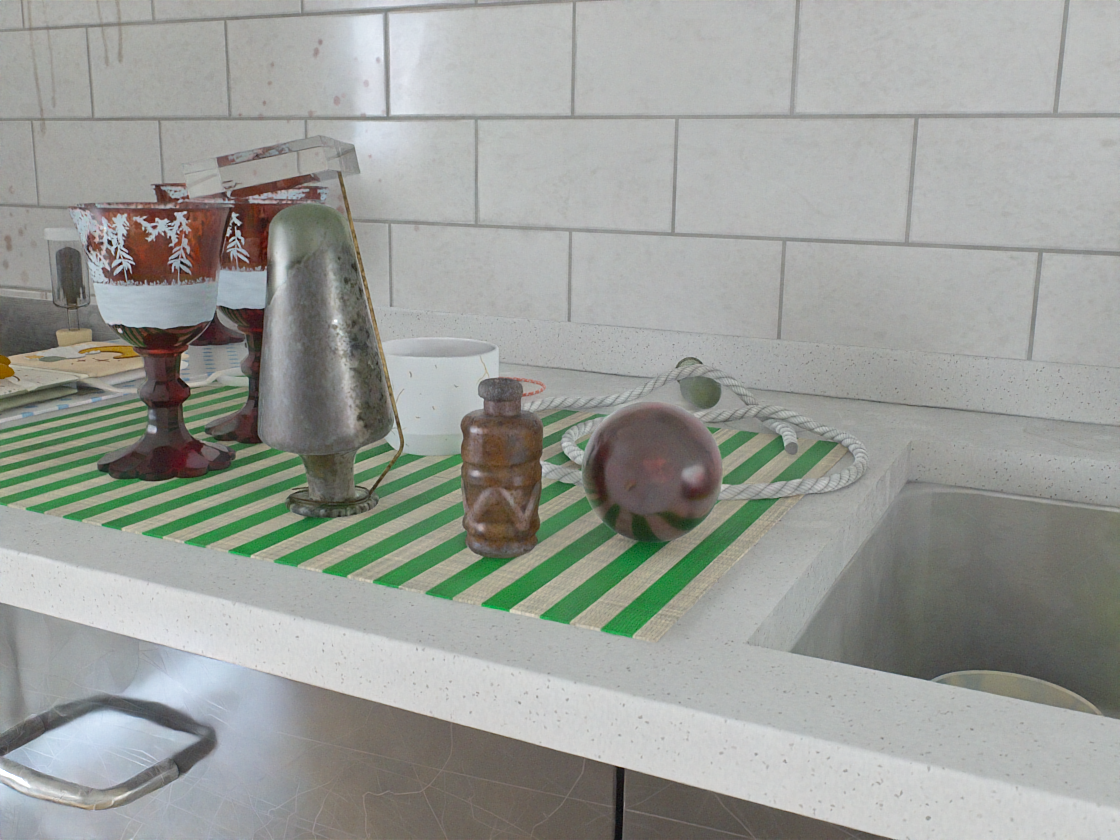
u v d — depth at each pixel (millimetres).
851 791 382
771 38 925
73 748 595
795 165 936
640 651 452
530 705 434
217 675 536
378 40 1090
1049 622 790
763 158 946
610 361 1038
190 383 945
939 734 389
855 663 687
